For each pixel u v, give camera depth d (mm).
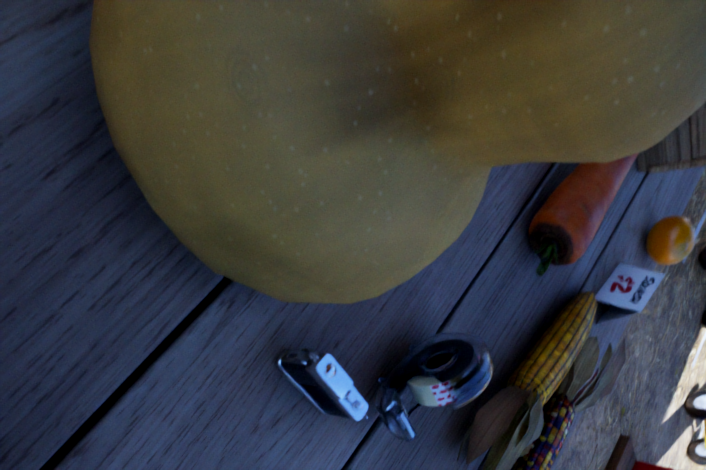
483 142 163
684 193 843
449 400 367
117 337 245
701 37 121
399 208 191
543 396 507
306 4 150
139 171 194
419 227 203
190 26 151
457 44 140
